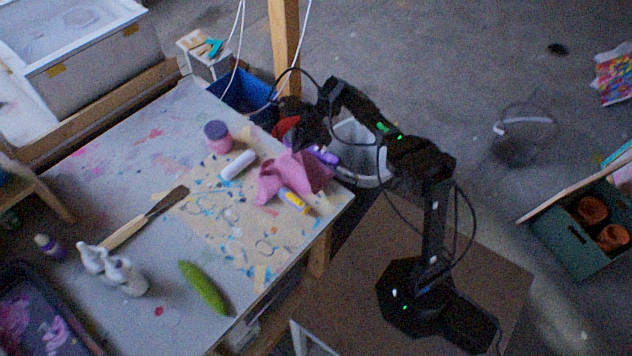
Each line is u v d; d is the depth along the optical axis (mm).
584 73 2729
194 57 2236
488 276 1031
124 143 1184
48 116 1214
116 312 901
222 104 1285
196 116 1253
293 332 1065
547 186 2174
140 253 985
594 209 1960
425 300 909
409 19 3039
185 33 2879
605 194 1908
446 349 926
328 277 1021
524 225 2030
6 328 868
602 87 2605
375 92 2566
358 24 2986
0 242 992
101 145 1178
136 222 1004
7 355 836
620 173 2122
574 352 1679
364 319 962
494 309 982
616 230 1875
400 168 717
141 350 856
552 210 1834
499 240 1979
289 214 1058
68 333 866
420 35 2926
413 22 3018
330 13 3060
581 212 1899
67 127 1145
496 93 2589
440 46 2857
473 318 916
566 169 2244
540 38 2946
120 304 911
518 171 2228
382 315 963
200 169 1135
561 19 3097
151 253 986
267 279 954
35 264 961
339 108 948
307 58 2745
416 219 1124
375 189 1583
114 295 923
